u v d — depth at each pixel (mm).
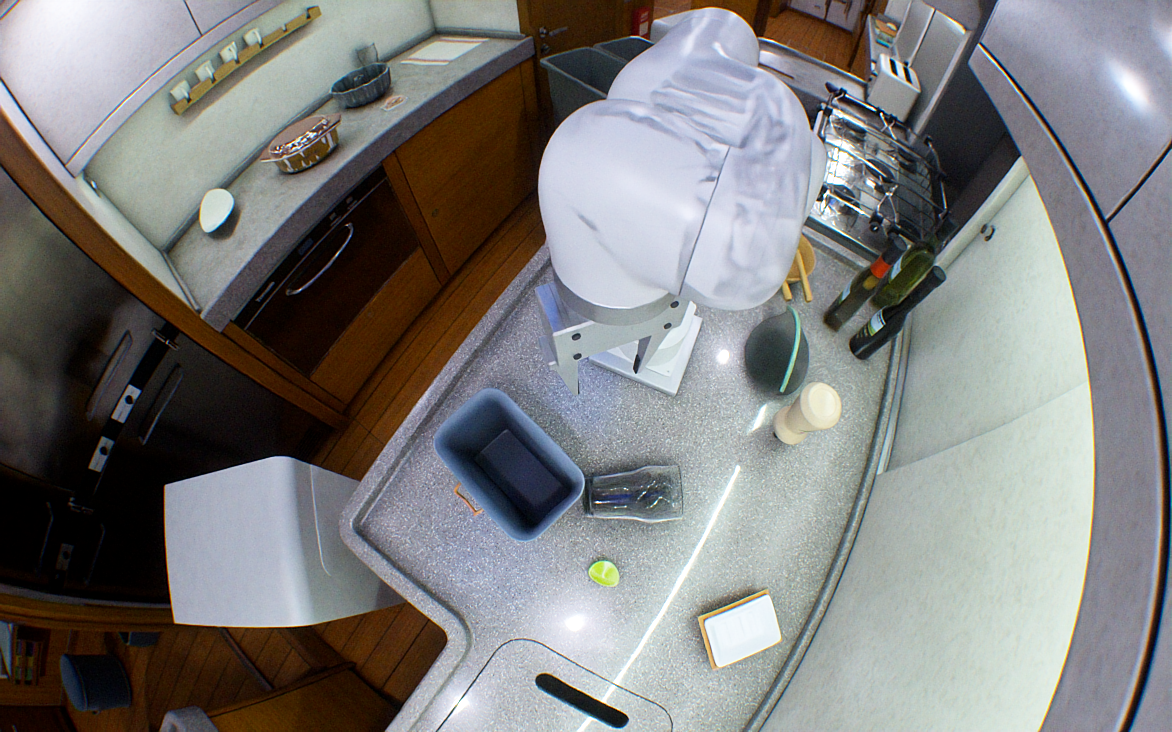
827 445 666
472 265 2016
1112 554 55
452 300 1926
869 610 415
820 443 668
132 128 635
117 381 608
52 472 413
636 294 197
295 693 793
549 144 156
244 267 892
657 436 689
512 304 786
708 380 730
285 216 956
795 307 795
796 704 412
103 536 571
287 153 983
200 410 918
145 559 764
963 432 430
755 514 622
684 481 653
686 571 588
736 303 163
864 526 559
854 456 653
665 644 537
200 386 895
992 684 153
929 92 958
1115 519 61
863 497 598
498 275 1981
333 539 800
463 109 1366
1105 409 89
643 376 718
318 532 751
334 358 1431
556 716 487
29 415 338
